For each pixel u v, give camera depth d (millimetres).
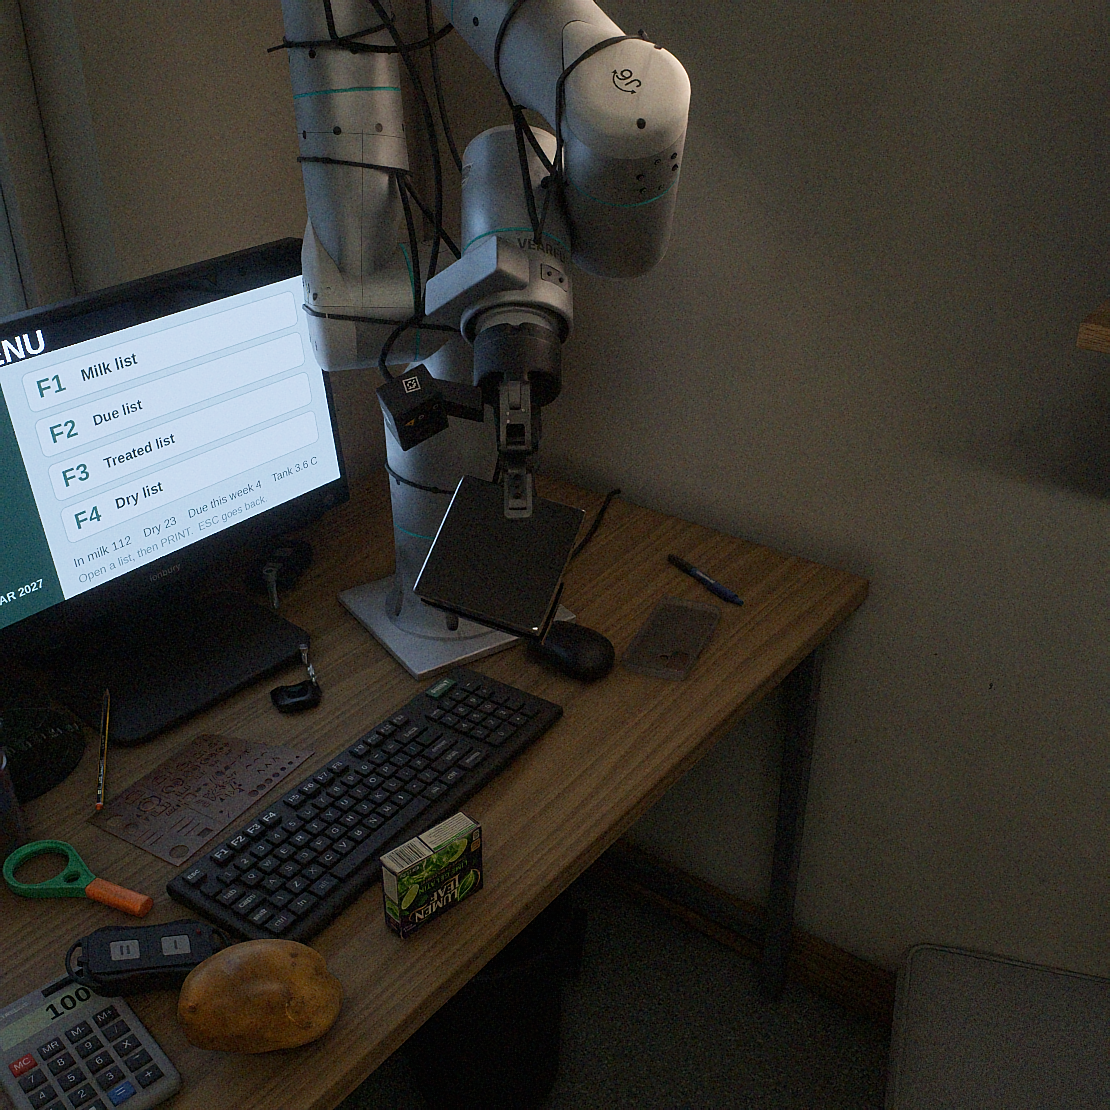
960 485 1370
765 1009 1807
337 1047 881
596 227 1039
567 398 1686
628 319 1567
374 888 1024
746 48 1319
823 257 1363
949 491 1381
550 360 1004
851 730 1608
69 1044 864
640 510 1640
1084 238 1180
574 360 1651
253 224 1486
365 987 931
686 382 1550
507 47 991
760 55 1312
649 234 1051
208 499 1264
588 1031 1777
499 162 1049
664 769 1159
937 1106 1131
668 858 1944
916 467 1395
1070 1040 1203
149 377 1177
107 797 1131
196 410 1226
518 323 1009
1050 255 1207
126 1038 868
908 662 1509
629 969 1880
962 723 1495
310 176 1146
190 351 1203
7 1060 851
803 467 1491
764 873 1820
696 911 1928
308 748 1194
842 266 1353
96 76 1264
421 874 955
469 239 1043
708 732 1211
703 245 1453
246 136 1439
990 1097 1147
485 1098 1597
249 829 1061
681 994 1835
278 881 1004
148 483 1206
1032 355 1259
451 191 1666
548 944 1503
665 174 984
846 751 1628
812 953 1801
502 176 1043
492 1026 1521
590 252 1076
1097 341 921
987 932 1600
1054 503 1308
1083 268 1192
